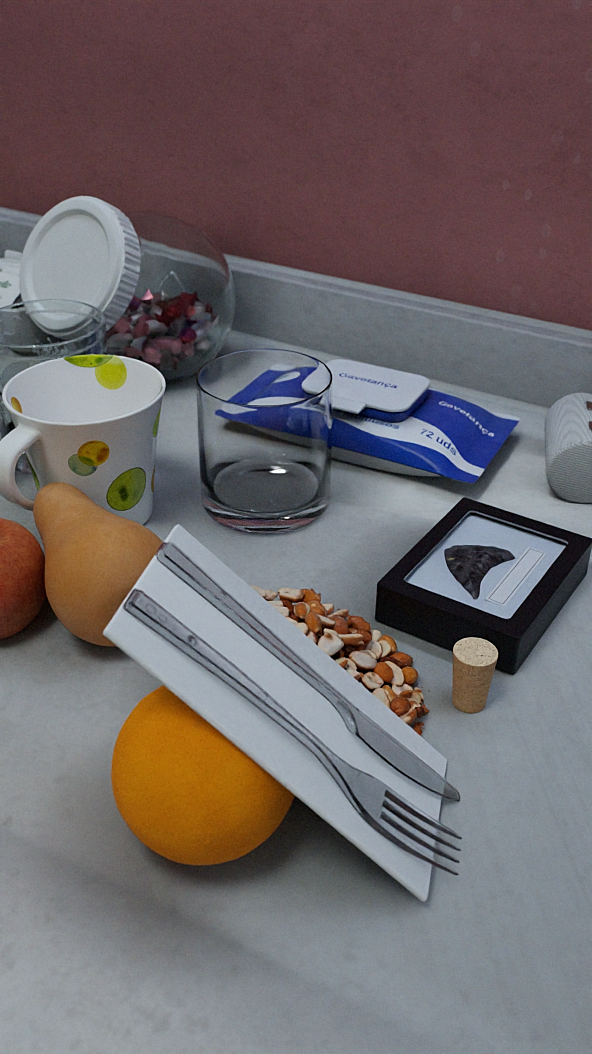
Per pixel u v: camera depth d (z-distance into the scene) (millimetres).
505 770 459
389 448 666
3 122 935
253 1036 353
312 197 801
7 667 516
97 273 703
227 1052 349
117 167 890
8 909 396
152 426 587
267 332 866
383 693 480
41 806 439
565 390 745
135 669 515
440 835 428
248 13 756
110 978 372
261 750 380
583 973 374
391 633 541
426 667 518
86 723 482
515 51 669
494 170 714
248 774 378
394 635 539
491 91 689
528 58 667
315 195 799
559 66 659
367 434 672
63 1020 358
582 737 476
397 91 724
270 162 806
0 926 389
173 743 378
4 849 420
